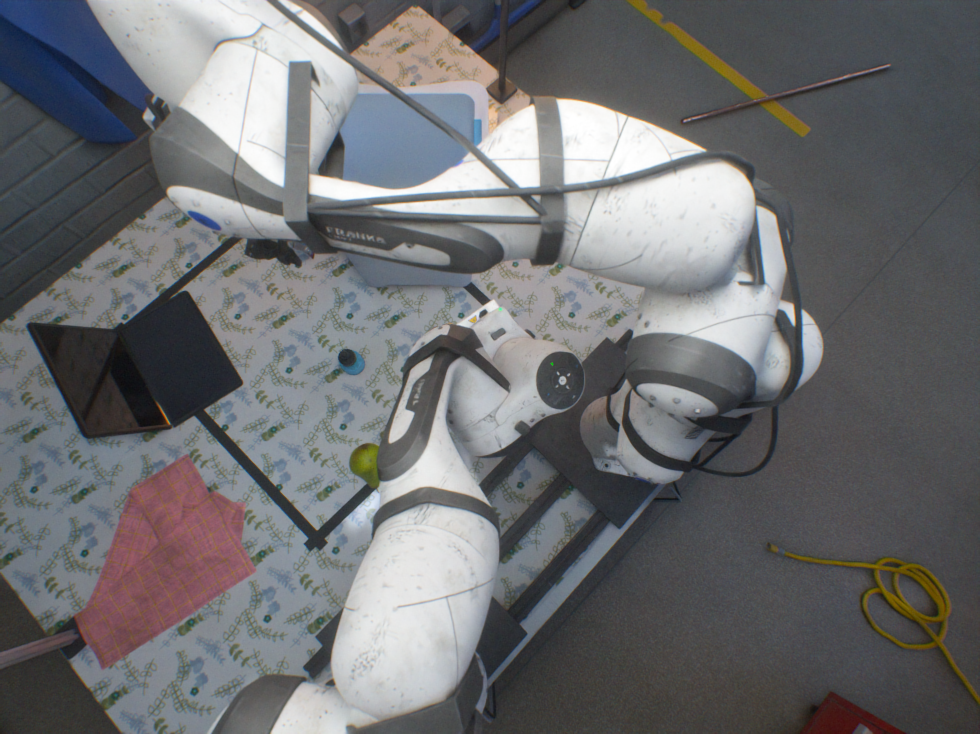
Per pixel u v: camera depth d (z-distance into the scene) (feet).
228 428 3.590
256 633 3.276
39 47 3.051
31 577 3.340
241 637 3.270
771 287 1.302
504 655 3.155
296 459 3.544
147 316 3.754
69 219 4.405
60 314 3.777
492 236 1.110
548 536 3.442
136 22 1.093
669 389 1.299
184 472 3.509
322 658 3.172
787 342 1.441
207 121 1.075
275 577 3.358
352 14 4.856
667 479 2.270
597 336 3.787
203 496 3.472
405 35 4.426
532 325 3.801
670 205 1.043
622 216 1.061
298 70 1.130
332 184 1.106
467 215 1.060
